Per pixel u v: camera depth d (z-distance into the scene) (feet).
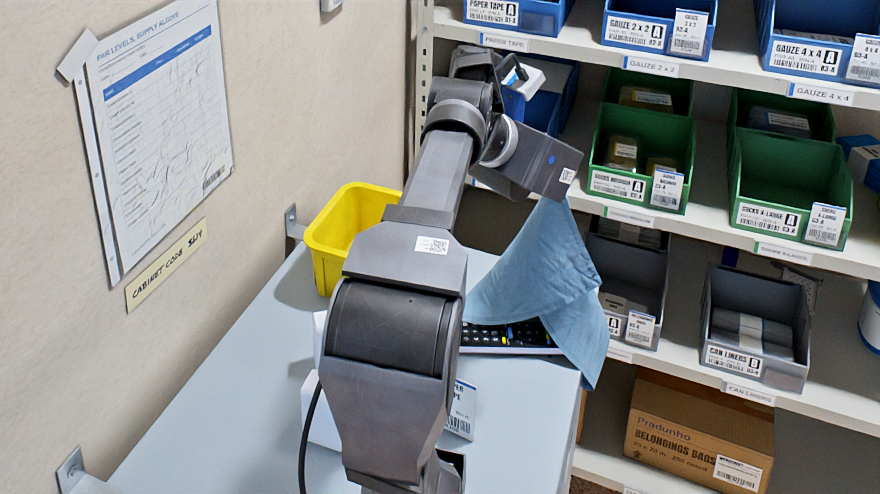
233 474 2.656
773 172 5.225
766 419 5.706
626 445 5.945
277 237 3.814
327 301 3.460
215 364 3.112
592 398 6.513
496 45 4.928
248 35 3.270
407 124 5.567
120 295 2.699
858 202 5.063
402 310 1.497
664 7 5.135
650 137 5.494
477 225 6.674
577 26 5.026
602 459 5.969
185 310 3.112
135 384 2.860
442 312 1.503
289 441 2.780
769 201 5.042
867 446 6.102
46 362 2.397
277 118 3.631
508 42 4.886
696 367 5.209
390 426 1.481
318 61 3.972
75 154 2.386
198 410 2.902
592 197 5.086
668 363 5.253
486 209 6.898
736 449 5.524
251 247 3.570
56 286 2.390
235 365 3.108
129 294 2.737
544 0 5.277
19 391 2.305
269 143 3.591
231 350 3.183
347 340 1.480
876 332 5.251
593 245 5.991
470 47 2.527
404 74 5.337
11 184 2.161
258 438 2.791
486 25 4.989
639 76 6.145
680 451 5.744
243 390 2.992
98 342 2.622
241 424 2.846
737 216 4.747
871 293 5.296
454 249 1.635
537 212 3.068
